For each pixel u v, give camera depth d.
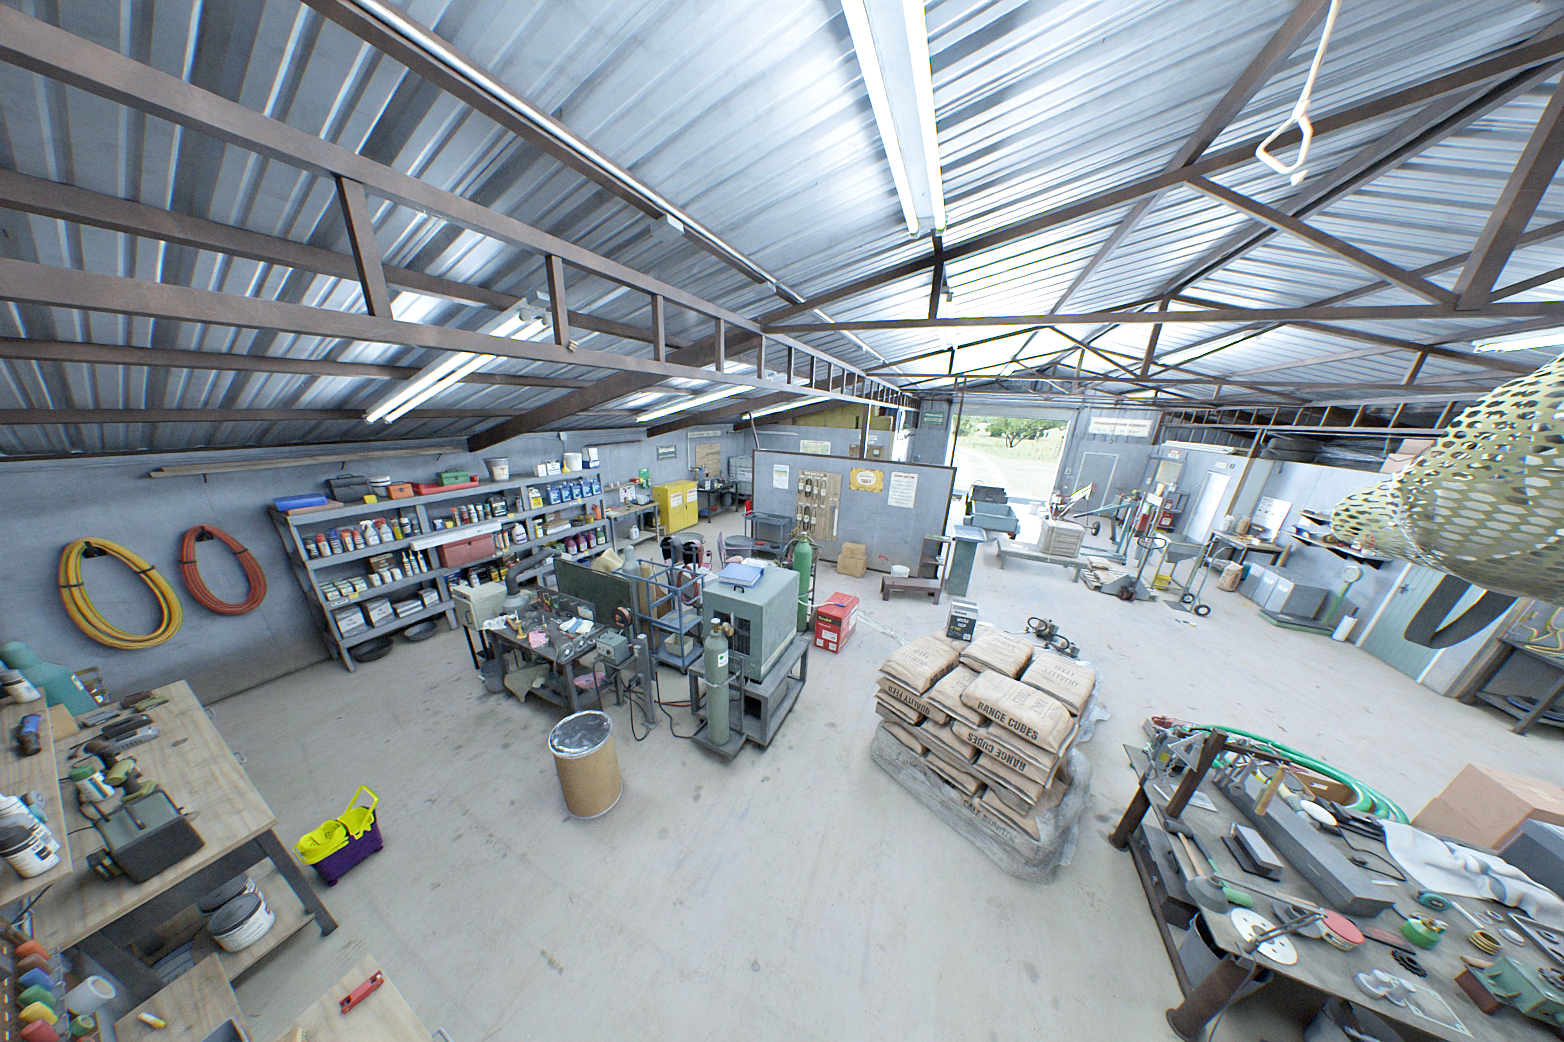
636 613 4.259
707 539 8.750
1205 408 8.614
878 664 4.589
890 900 2.287
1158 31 1.129
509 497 5.747
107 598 2.912
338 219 1.295
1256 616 5.954
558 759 2.522
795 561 4.848
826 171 1.547
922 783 3.002
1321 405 5.888
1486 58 1.432
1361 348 4.169
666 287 1.965
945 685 2.774
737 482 10.876
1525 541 0.588
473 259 1.652
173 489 3.113
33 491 2.573
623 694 3.943
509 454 5.715
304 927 2.010
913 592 6.489
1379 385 3.739
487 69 0.923
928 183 1.523
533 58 0.920
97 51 0.613
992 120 1.407
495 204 1.370
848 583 6.758
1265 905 1.615
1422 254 2.599
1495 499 0.627
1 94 0.742
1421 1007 1.299
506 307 1.991
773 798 2.925
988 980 1.935
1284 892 1.662
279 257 1.282
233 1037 1.358
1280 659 4.808
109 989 1.250
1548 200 1.945
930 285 3.078
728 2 0.882
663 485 8.721
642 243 1.643
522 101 1.002
